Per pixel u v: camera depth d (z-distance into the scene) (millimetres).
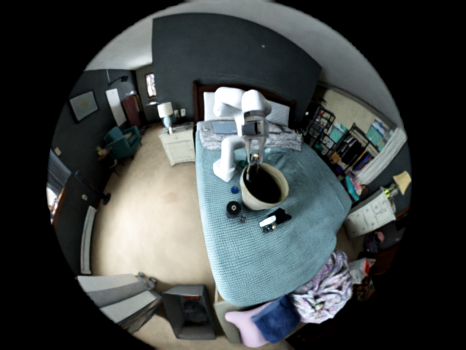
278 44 442
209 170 707
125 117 1492
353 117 984
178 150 1356
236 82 1027
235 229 476
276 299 257
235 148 511
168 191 1246
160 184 1294
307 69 730
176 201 1176
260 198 594
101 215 697
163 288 489
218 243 421
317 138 2173
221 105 394
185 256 792
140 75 1238
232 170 626
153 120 2892
